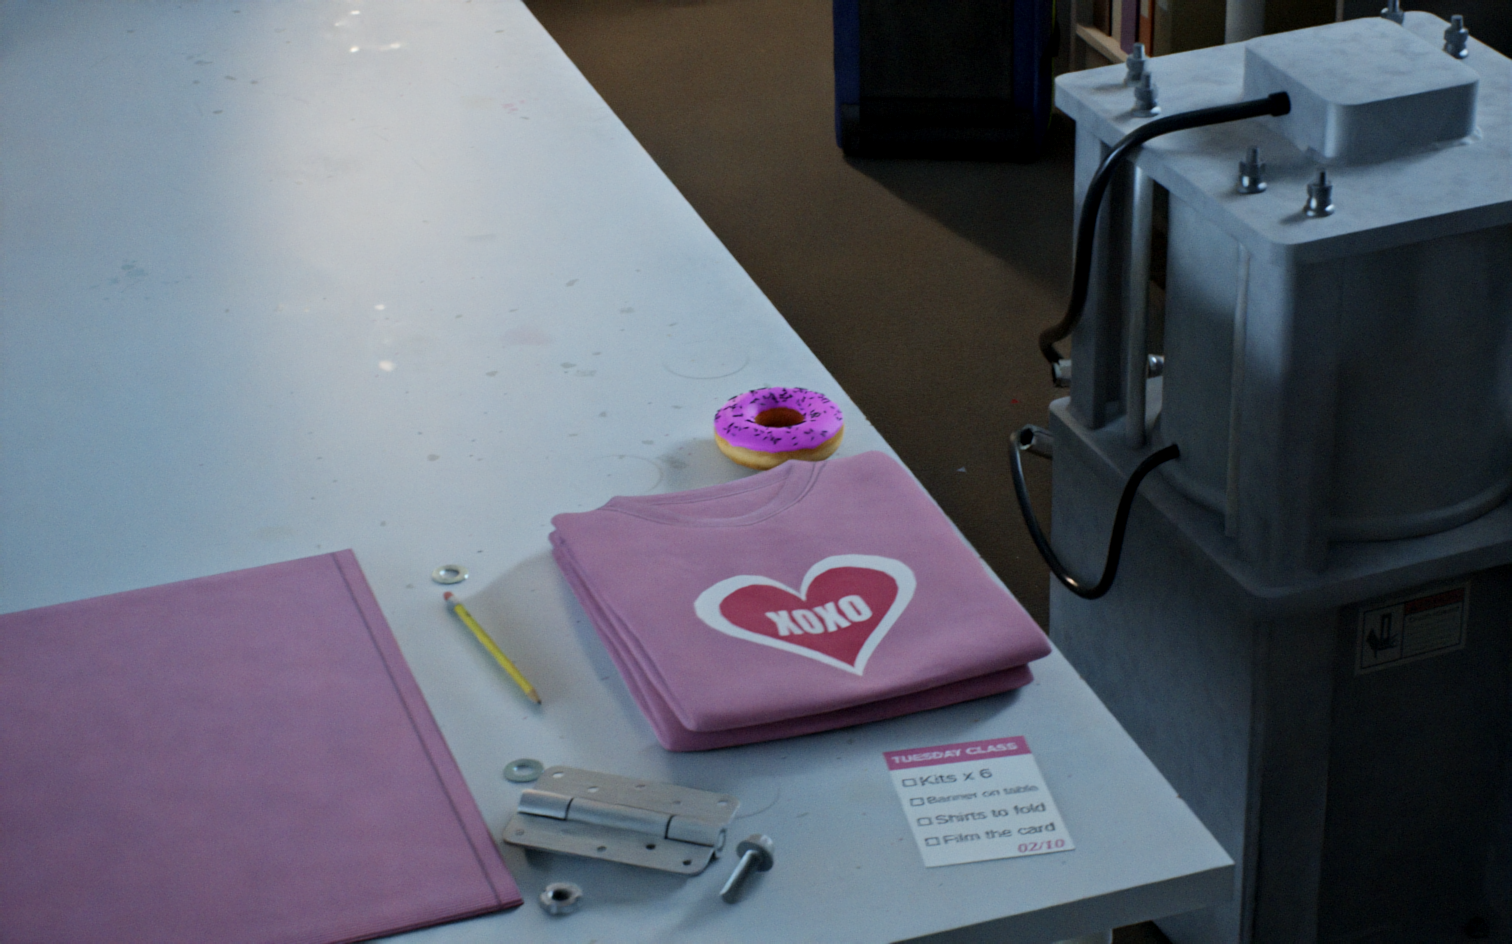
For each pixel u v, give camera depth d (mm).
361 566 2565
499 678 2417
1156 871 2186
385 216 3147
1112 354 3422
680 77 5604
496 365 2864
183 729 2358
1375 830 3384
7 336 2939
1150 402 3446
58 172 3260
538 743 2340
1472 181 3039
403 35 3565
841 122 5248
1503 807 3424
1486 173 3055
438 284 3011
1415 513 3184
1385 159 3085
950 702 2359
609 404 2794
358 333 2926
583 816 2227
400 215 3148
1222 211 3008
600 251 3065
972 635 2380
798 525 2529
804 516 2543
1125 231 3337
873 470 2604
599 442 2735
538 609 2501
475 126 3336
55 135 3344
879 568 2473
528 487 2670
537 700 2380
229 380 2851
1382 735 3332
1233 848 3256
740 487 2614
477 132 3322
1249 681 3154
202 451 2738
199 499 2666
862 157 5284
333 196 3191
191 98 3422
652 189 3186
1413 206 2994
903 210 5099
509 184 3206
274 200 3187
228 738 2346
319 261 3061
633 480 2676
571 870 2203
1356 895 3413
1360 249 2961
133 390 2839
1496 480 3235
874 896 2170
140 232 3129
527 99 3395
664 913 2159
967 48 5135
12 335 2940
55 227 3144
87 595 2536
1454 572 3169
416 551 2583
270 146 3304
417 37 3558
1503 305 3136
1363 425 3133
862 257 4953
